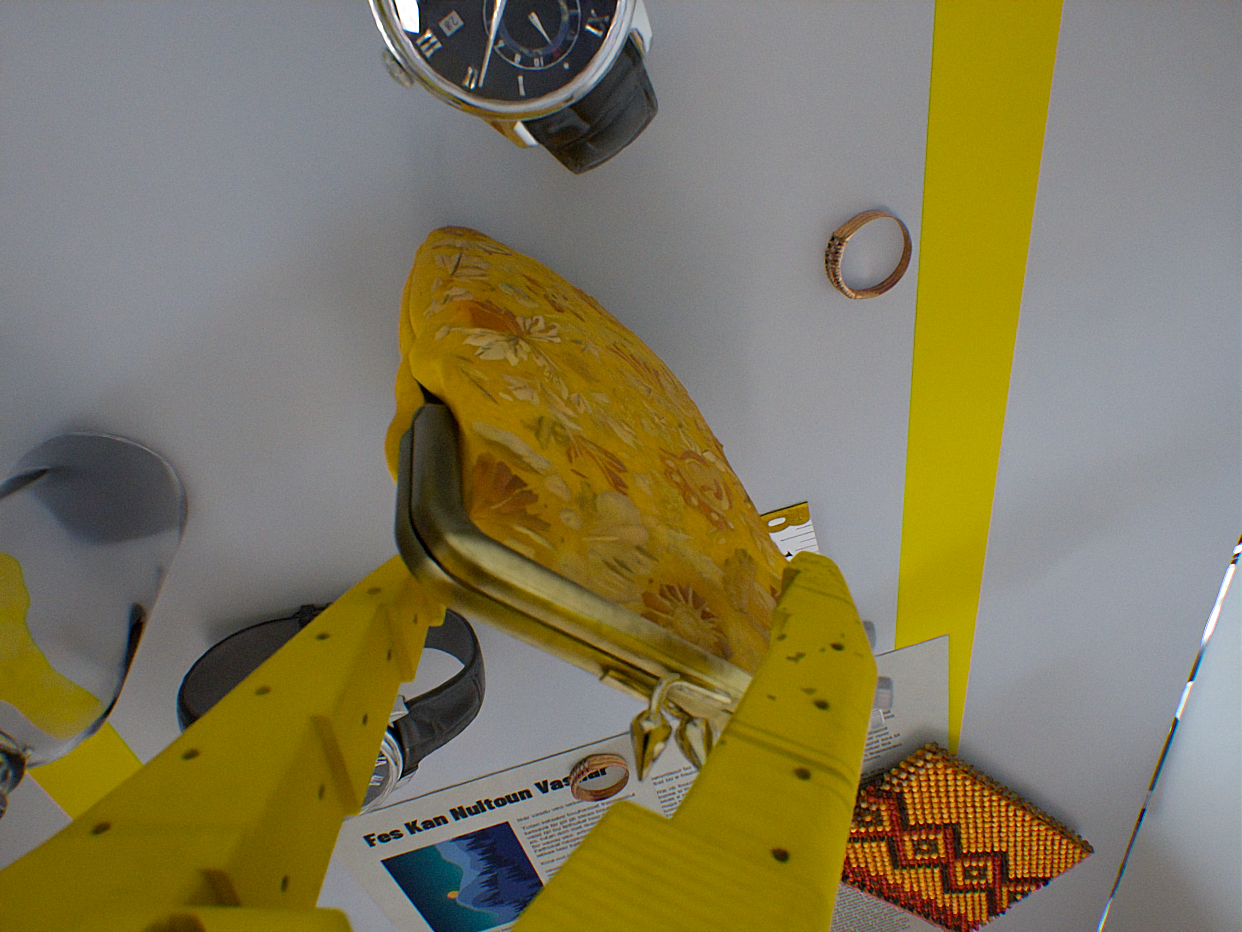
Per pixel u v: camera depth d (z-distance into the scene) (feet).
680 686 0.355
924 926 1.398
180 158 0.568
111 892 0.226
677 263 0.675
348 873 1.034
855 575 0.911
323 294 0.636
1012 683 1.072
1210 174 0.720
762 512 0.837
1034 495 0.894
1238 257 0.774
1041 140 0.674
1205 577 1.026
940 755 1.049
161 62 0.536
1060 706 1.121
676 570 0.396
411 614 0.372
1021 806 1.193
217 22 0.530
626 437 0.446
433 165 0.600
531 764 0.981
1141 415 0.859
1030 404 0.824
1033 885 1.281
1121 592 1.012
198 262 0.607
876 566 0.909
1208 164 0.715
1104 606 1.021
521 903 1.138
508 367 0.417
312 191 0.595
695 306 0.699
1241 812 1.106
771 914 0.187
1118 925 1.475
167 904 0.221
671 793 1.063
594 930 0.179
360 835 0.995
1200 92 0.678
